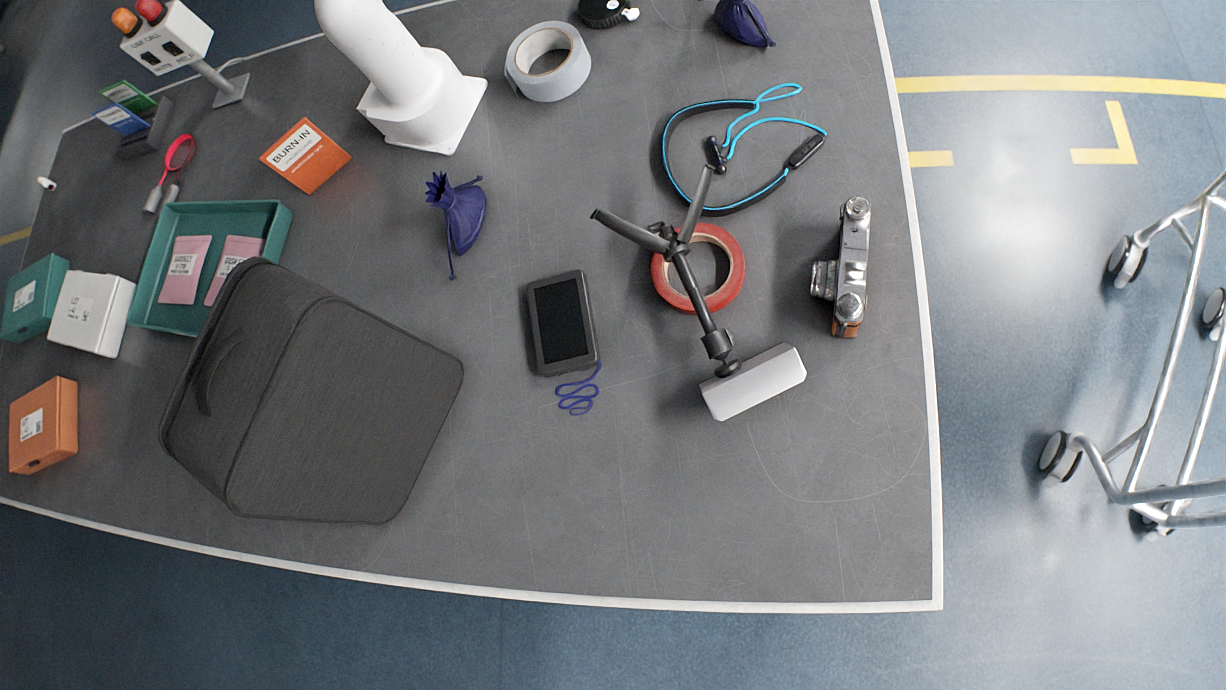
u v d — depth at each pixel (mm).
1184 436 1252
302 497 610
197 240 1004
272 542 831
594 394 768
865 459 673
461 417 805
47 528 2106
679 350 757
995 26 1642
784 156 786
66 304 1028
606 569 712
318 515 645
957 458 1402
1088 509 1285
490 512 764
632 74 874
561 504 745
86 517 946
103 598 1935
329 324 566
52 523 2102
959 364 1454
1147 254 1381
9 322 1086
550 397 782
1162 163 1419
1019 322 1438
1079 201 1463
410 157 936
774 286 748
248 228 987
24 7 3712
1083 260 1427
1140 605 1189
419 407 741
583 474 748
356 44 731
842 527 661
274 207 957
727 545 687
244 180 1027
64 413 980
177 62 965
